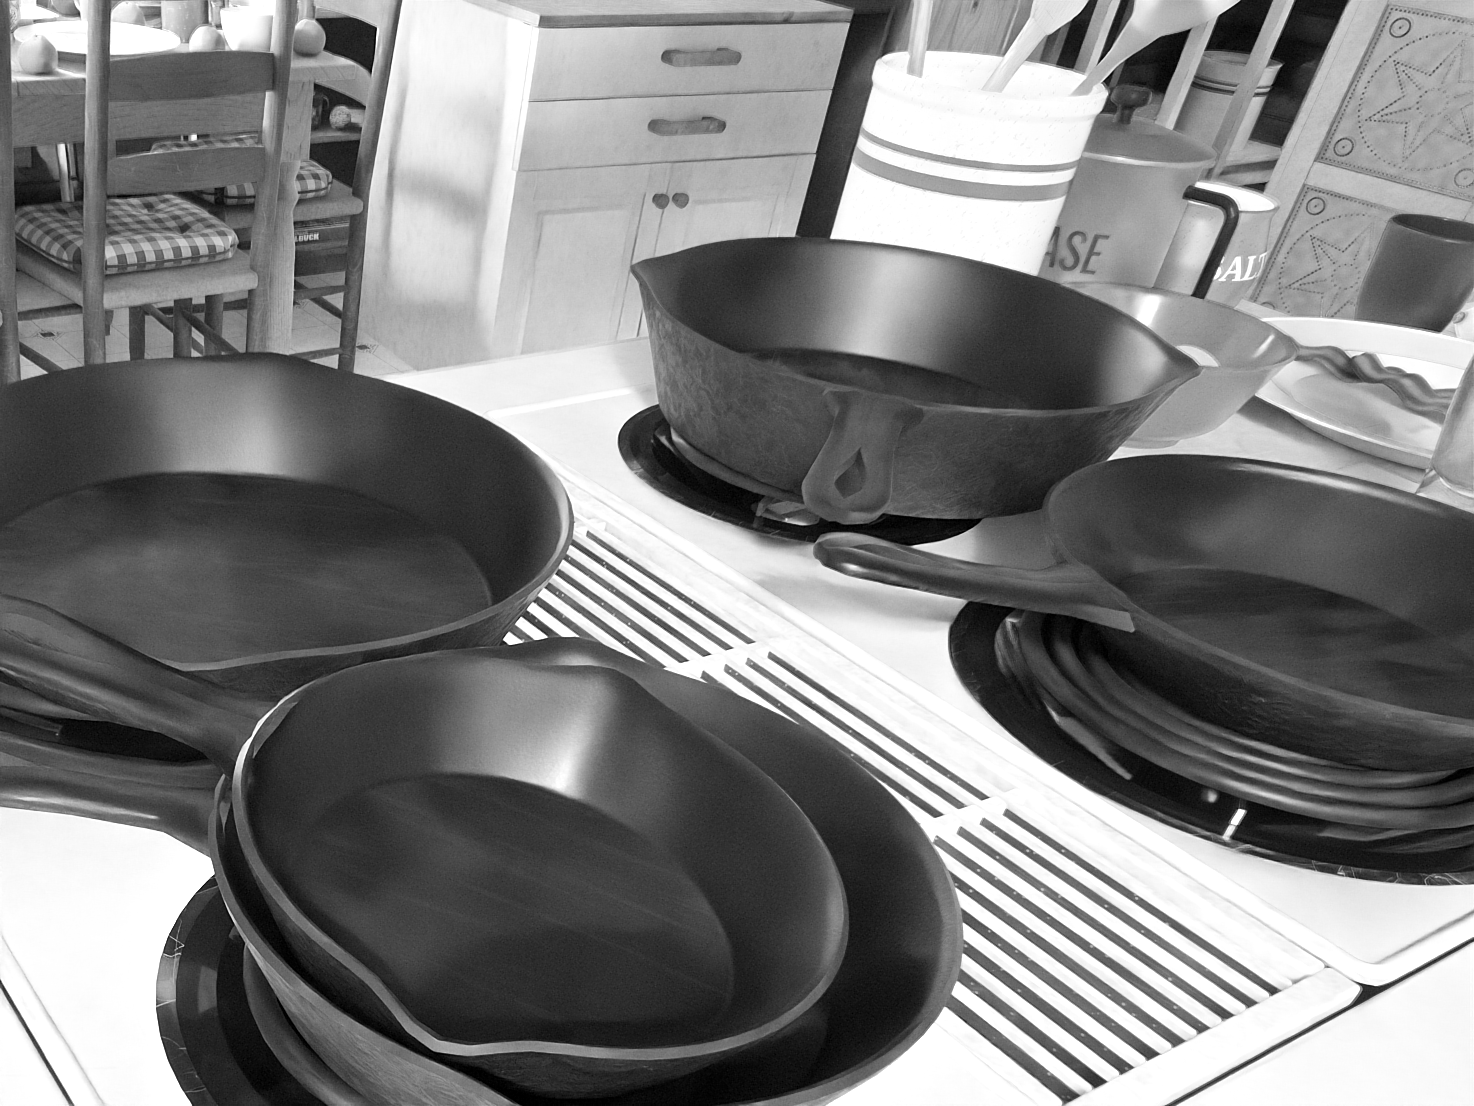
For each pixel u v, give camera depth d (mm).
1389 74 2824
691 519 722
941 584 527
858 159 933
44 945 454
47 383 641
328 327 3626
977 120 863
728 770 450
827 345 859
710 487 828
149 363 661
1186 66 4752
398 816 454
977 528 734
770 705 592
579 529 714
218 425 676
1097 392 766
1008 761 573
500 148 2932
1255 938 495
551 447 782
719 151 3069
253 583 598
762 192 3181
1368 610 639
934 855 409
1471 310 1134
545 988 404
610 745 472
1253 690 522
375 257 3474
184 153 2287
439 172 3148
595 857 454
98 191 2260
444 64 3043
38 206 2562
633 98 2913
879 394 648
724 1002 411
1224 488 665
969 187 883
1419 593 633
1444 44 2738
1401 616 635
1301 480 661
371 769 463
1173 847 526
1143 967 478
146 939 459
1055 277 1003
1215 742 557
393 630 575
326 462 673
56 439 647
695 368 708
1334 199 2959
